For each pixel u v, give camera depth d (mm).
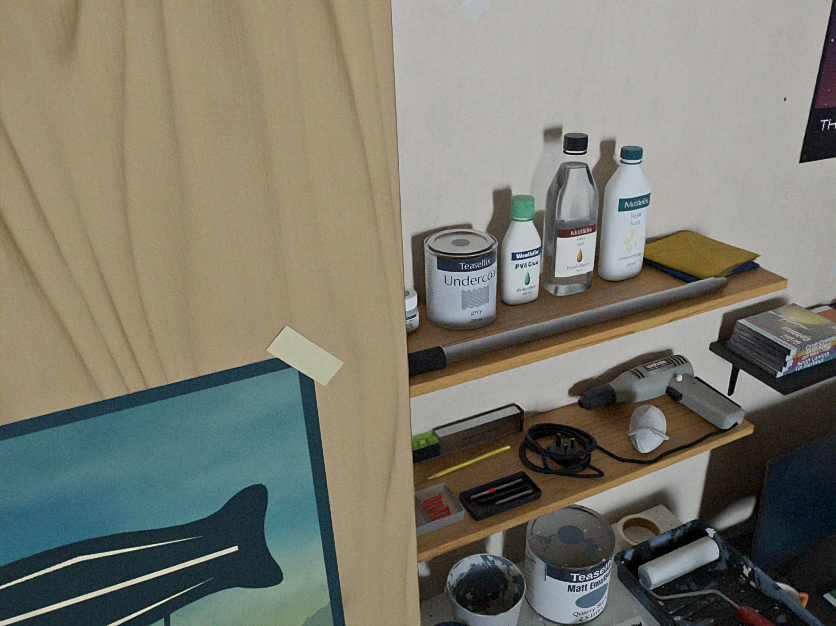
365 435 439
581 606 1301
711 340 1472
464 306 1006
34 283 319
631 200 1089
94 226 320
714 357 1501
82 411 354
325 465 435
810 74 1275
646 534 1527
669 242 1239
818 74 1282
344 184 364
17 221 305
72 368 343
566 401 1358
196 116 319
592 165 1148
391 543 489
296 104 336
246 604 455
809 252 1493
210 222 342
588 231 1071
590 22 1036
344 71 339
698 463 1645
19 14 274
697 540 1442
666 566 1381
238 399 389
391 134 363
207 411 384
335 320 395
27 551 372
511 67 1013
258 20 313
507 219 1121
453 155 1033
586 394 1302
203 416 384
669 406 1342
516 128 1059
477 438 1250
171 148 320
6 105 285
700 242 1233
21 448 348
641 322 1030
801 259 1491
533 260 1063
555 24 1014
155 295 346
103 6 285
